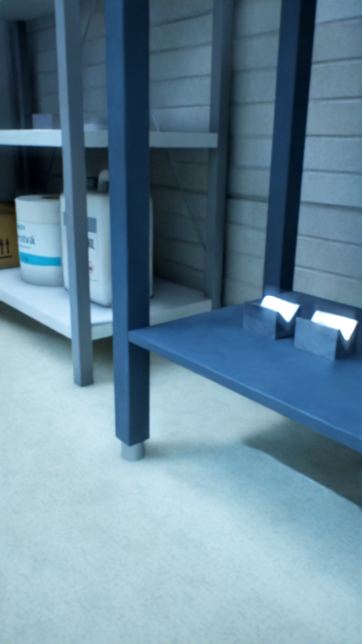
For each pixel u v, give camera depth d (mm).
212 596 589
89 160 1628
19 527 688
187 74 1243
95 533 680
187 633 544
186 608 573
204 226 1297
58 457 840
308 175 1045
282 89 863
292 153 880
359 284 1005
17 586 598
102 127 1093
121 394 800
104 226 1115
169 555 646
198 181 1283
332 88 971
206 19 1167
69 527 690
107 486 772
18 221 1331
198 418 964
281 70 857
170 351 687
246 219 1190
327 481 791
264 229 1159
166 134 1055
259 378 610
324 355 671
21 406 997
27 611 567
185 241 1365
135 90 667
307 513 722
